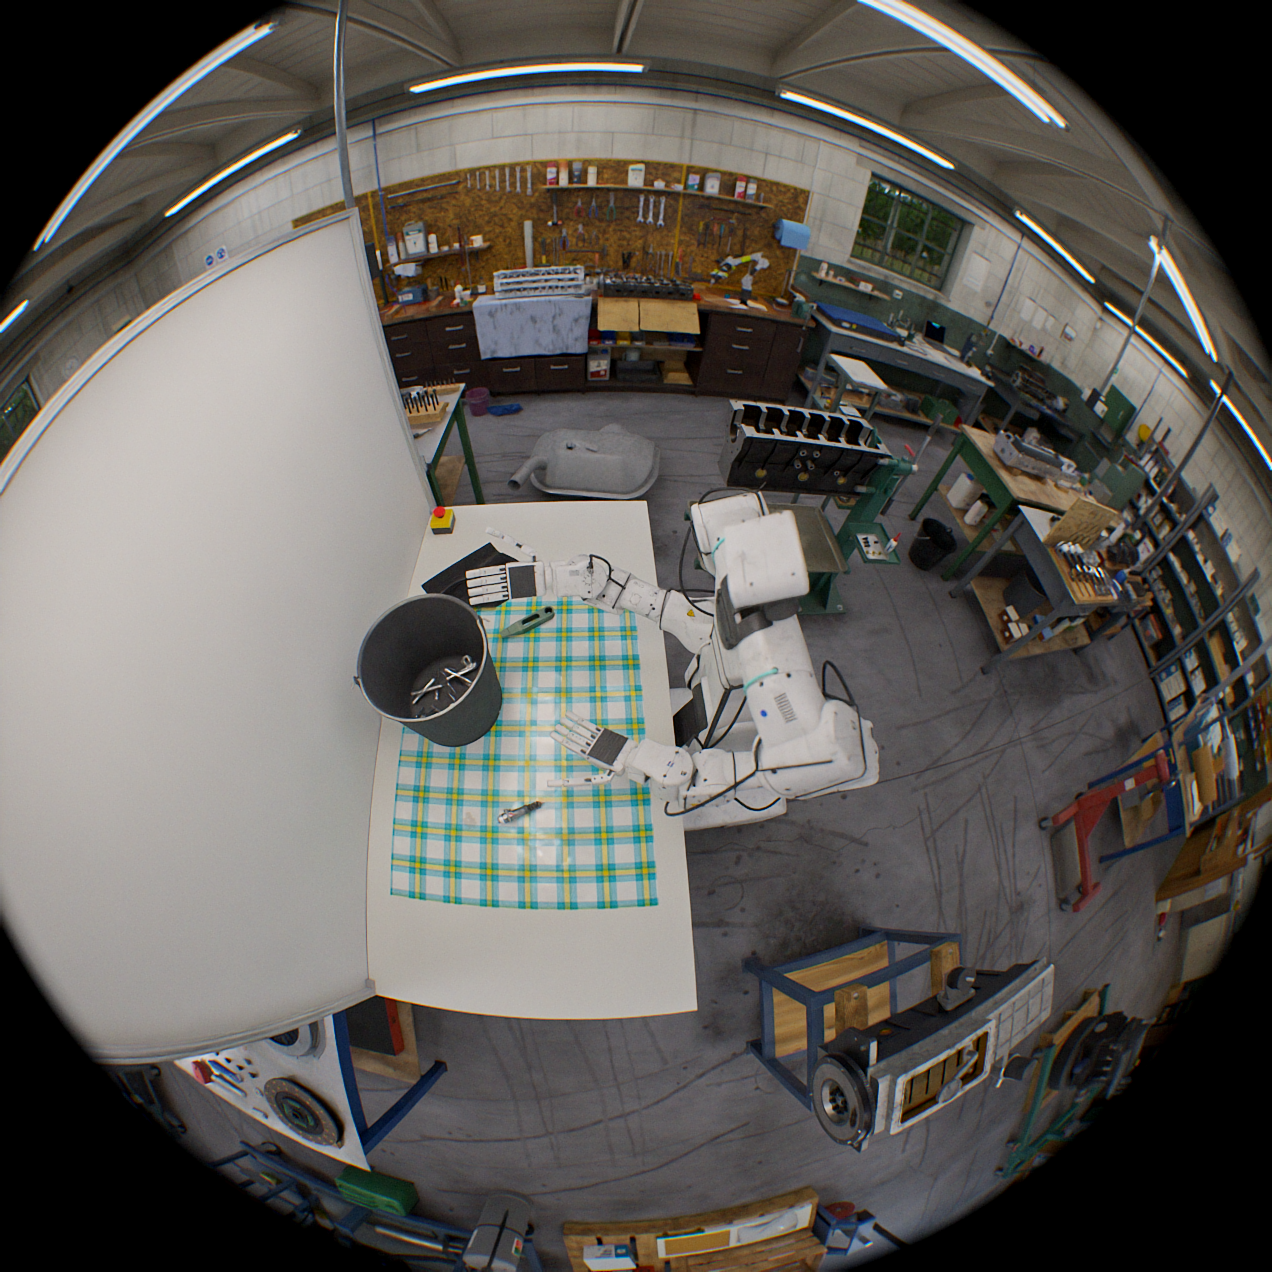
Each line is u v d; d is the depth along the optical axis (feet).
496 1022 3.630
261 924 1.270
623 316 8.478
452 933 2.379
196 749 1.203
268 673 1.838
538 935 2.444
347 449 2.647
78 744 0.528
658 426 10.156
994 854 4.765
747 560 1.699
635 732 3.343
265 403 1.641
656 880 2.718
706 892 4.821
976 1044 1.283
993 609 6.845
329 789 2.304
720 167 6.650
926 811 5.334
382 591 3.384
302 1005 1.252
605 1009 2.147
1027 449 5.360
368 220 6.745
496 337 9.014
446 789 2.985
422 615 3.041
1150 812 3.391
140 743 0.866
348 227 1.842
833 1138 1.098
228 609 1.528
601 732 2.841
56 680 0.466
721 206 7.614
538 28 2.743
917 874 4.776
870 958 3.666
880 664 6.798
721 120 5.409
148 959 0.455
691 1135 2.594
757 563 1.669
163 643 1.074
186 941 0.725
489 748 3.197
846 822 5.321
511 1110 2.775
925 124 3.472
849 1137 0.974
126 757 0.771
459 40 2.635
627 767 2.643
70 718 0.511
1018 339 9.236
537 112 5.135
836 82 3.630
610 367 11.345
